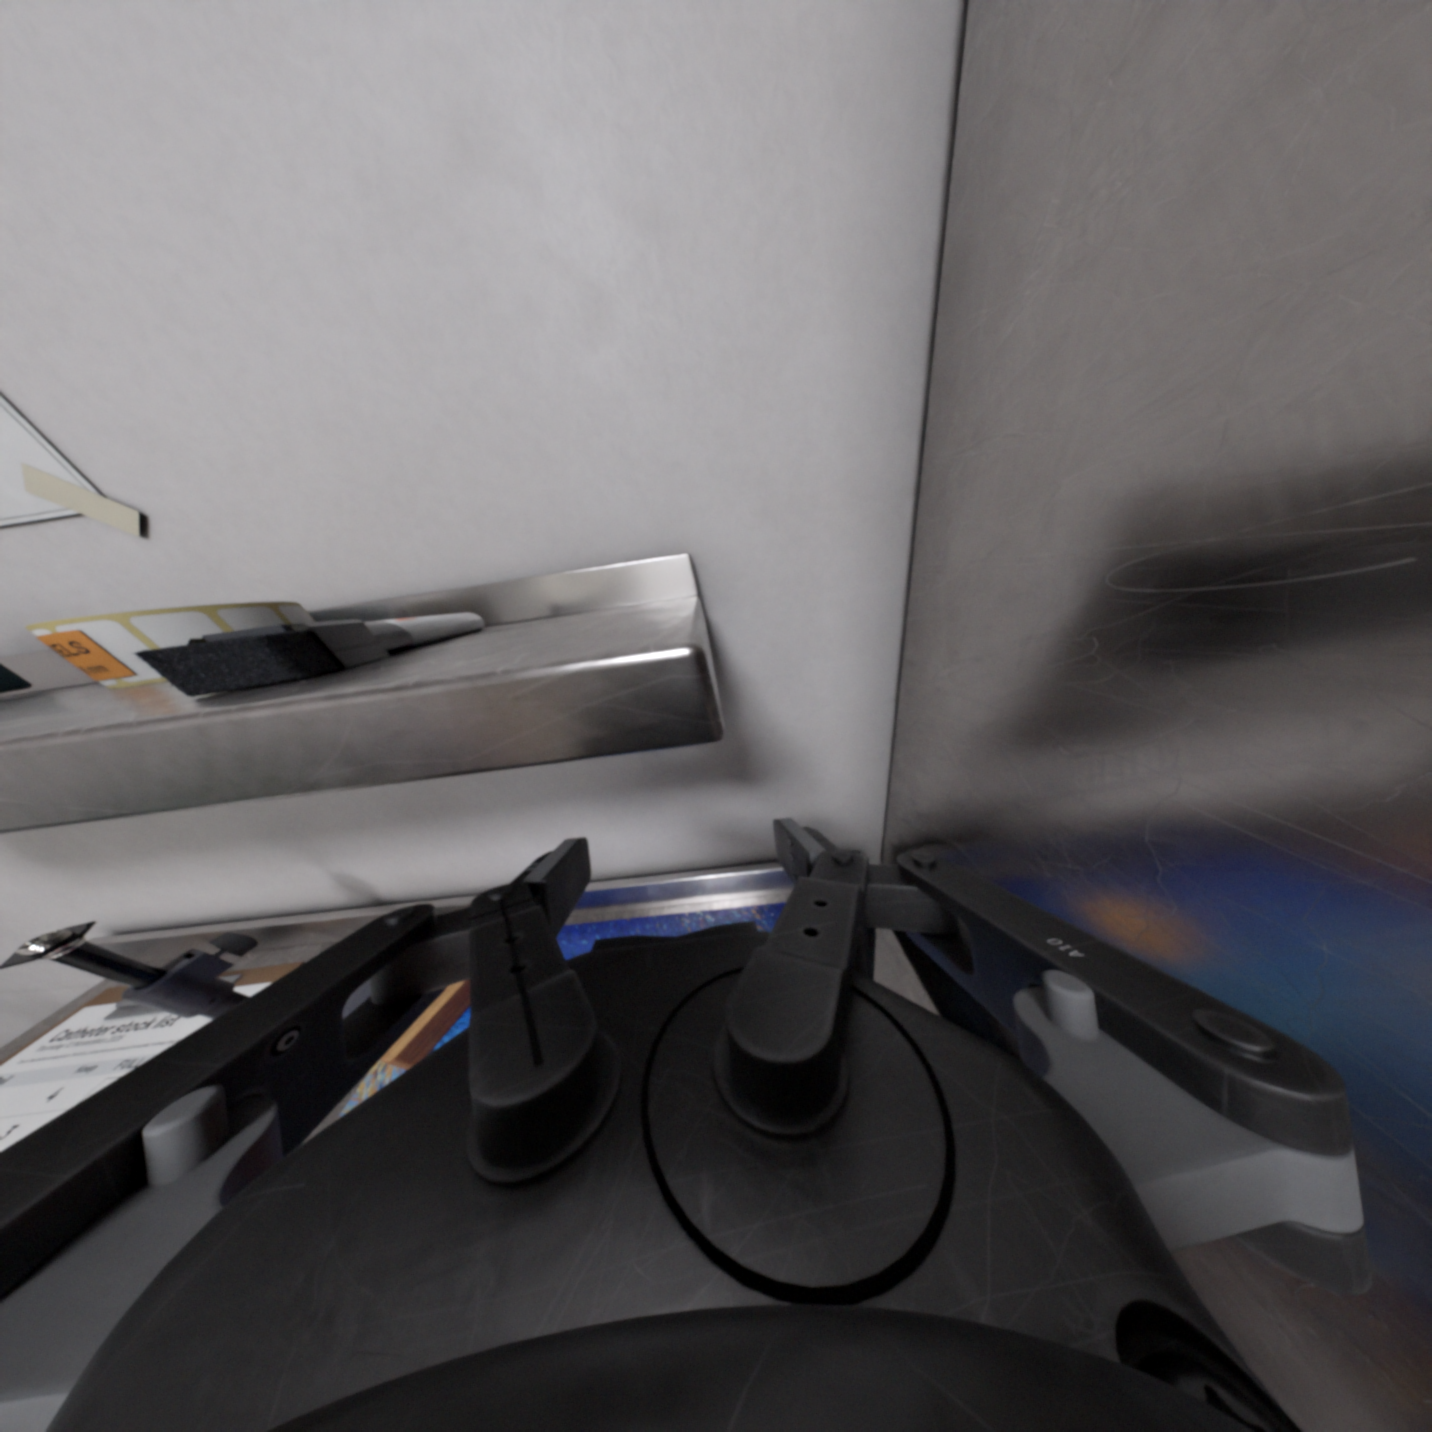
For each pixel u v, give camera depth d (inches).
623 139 5.03
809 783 12.47
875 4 4.54
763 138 5.07
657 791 12.42
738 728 10.99
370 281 5.68
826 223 5.52
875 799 13.07
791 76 4.80
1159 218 3.26
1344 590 2.76
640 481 7.31
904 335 6.25
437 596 8.07
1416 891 2.75
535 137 5.00
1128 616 4.21
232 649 2.05
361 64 4.64
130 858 13.42
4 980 18.54
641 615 3.84
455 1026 11.94
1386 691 2.68
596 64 4.70
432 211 5.32
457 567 8.11
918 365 6.47
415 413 6.59
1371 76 2.25
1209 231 3.00
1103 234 3.66
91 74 4.61
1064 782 5.55
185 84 4.68
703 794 12.59
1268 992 3.74
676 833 13.76
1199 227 3.05
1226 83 2.77
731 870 14.35
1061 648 5.11
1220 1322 5.06
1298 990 3.51
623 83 4.79
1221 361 3.10
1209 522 3.39
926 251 5.71
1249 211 2.79
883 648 9.64
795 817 13.48
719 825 13.58
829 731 11.19
